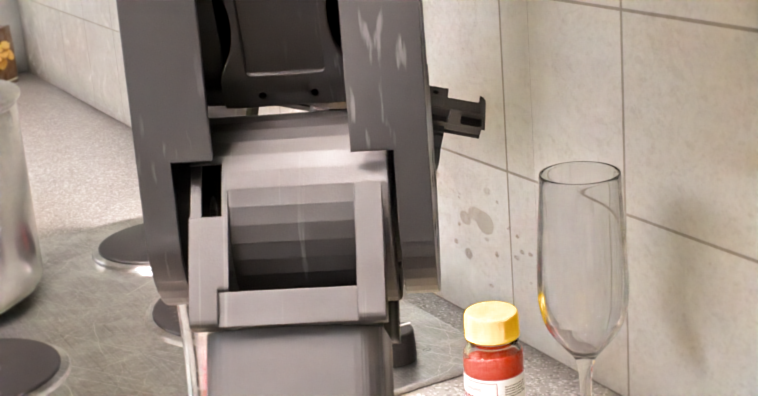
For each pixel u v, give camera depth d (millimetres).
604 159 935
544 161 1004
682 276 885
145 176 368
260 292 363
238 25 376
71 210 1564
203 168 388
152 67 360
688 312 887
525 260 1058
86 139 1912
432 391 1012
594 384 1002
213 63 391
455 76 1094
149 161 367
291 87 386
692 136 846
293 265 372
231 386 361
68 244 1419
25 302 1255
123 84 1948
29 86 2342
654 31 858
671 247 889
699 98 833
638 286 931
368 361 361
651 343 932
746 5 778
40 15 2311
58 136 1945
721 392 874
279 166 371
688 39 830
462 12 1063
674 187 873
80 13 2076
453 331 1108
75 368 1093
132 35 358
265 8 373
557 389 999
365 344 362
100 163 1770
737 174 816
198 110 362
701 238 859
